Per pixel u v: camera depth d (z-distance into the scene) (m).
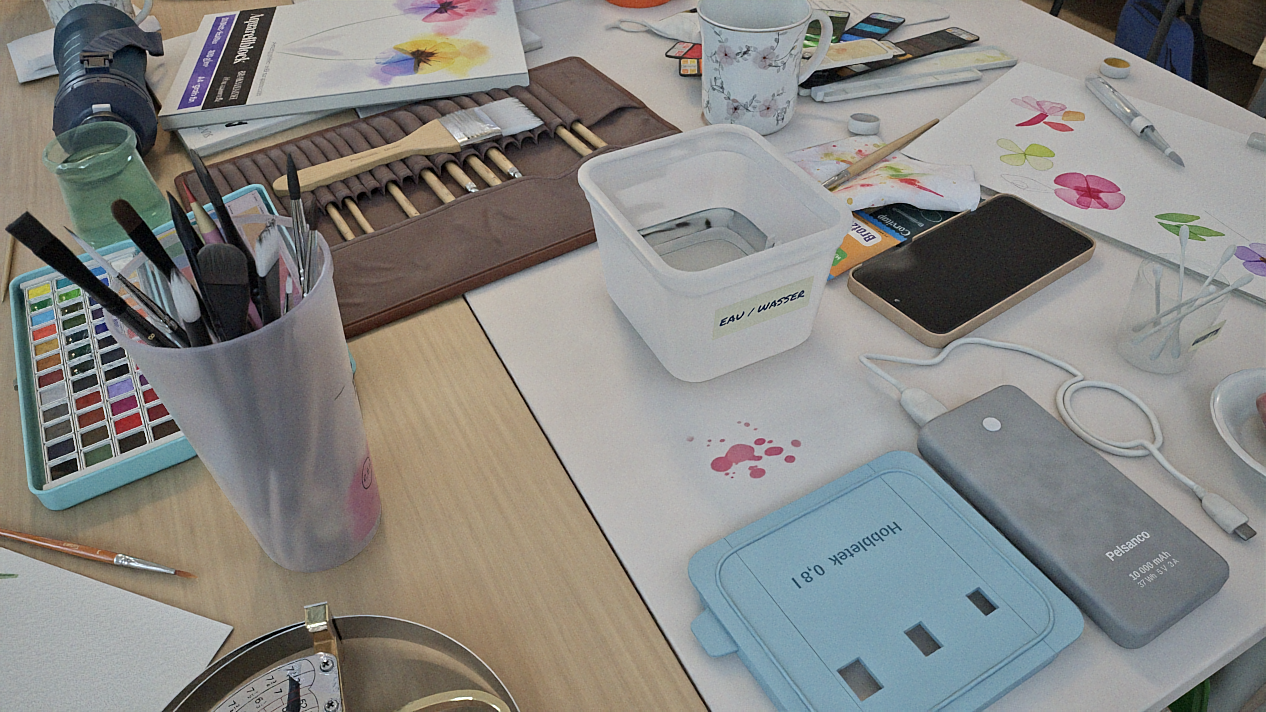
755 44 0.637
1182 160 0.651
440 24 0.816
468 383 0.504
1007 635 0.371
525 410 0.487
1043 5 2.728
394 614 0.397
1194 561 0.386
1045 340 0.517
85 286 0.294
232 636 0.390
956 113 0.708
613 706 0.363
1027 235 0.577
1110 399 0.481
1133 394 0.479
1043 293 0.549
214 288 0.293
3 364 0.525
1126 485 0.418
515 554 0.419
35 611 0.398
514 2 0.907
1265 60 1.028
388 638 0.388
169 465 0.460
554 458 0.462
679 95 0.750
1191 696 0.832
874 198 0.589
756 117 0.680
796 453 0.460
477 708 0.364
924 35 0.816
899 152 0.666
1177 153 0.658
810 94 0.741
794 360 0.511
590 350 0.521
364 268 0.571
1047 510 0.409
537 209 0.610
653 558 0.415
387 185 0.648
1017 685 0.362
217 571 0.415
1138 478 0.441
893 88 0.740
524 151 0.687
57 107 0.643
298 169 0.663
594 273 0.574
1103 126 0.690
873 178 0.610
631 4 0.886
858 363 0.507
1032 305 0.541
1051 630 0.372
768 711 0.360
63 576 0.412
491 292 0.563
